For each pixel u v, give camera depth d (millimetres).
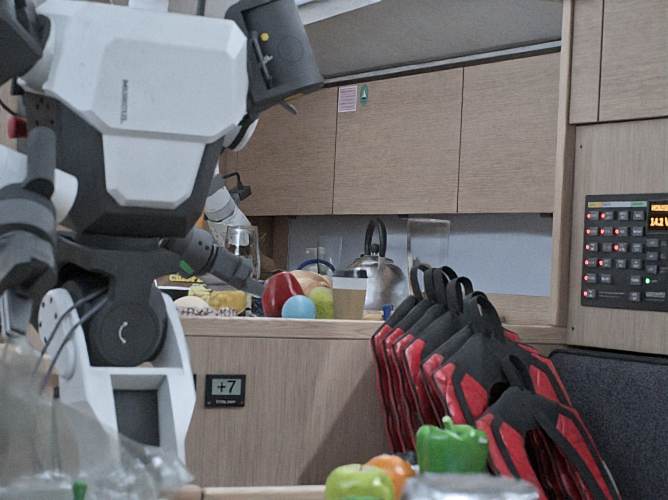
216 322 2716
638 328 2875
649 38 2856
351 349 2840
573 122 3038
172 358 2233
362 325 2850
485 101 3699
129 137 2122
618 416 2799
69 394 2162
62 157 2129
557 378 2715
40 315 2240
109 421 2112
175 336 2228
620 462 2779
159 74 2117
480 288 4001
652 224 2848
